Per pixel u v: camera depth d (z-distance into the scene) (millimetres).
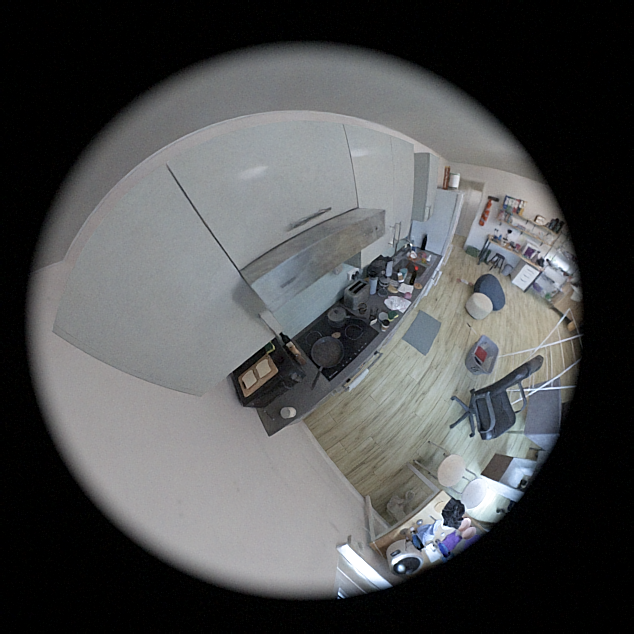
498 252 1192
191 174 142
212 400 613
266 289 308
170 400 372
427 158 409
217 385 748
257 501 276
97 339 137
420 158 451
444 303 1659
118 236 108
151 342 282
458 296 1592
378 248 702
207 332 406
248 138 143
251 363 885
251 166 199
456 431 708
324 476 757
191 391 493
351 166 305
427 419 971
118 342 197
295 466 671
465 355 1113
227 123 163
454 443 641
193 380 468
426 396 1126
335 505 469
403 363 1479
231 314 429
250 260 364
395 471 770
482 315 1093
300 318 1141
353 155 274
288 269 311
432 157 393
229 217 259
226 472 321
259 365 820
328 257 359
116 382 186
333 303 1303
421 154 416
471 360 929
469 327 1255
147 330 259
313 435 1339
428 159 410
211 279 326
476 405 541
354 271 1135
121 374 219
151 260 194
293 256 297
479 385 815
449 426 787
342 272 1107
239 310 440
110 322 163
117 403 155
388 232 666
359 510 490
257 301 464
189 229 219
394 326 957
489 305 978
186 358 398
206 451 339
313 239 325
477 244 1648
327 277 1037
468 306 1318
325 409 1500
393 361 1549
